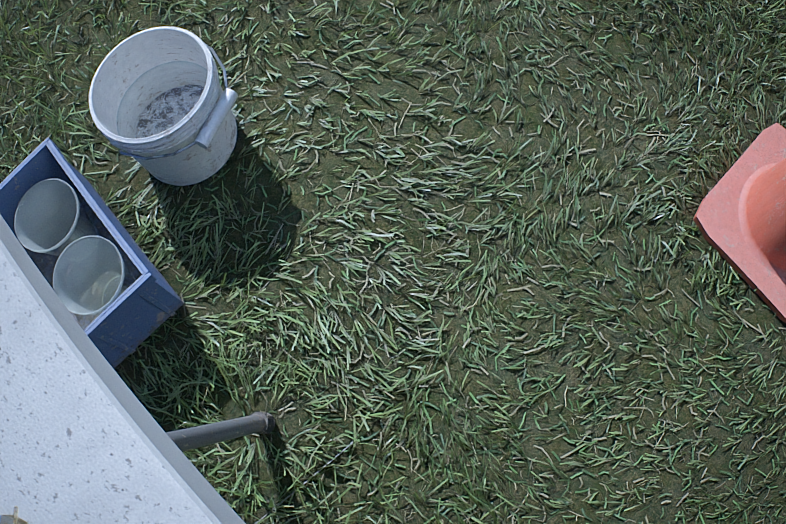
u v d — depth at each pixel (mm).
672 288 1053
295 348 1075
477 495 990
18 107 1253
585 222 1095
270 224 1136
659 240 1058
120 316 984
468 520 937
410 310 1070
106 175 1189
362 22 1224
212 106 1031
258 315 1071
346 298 1086
